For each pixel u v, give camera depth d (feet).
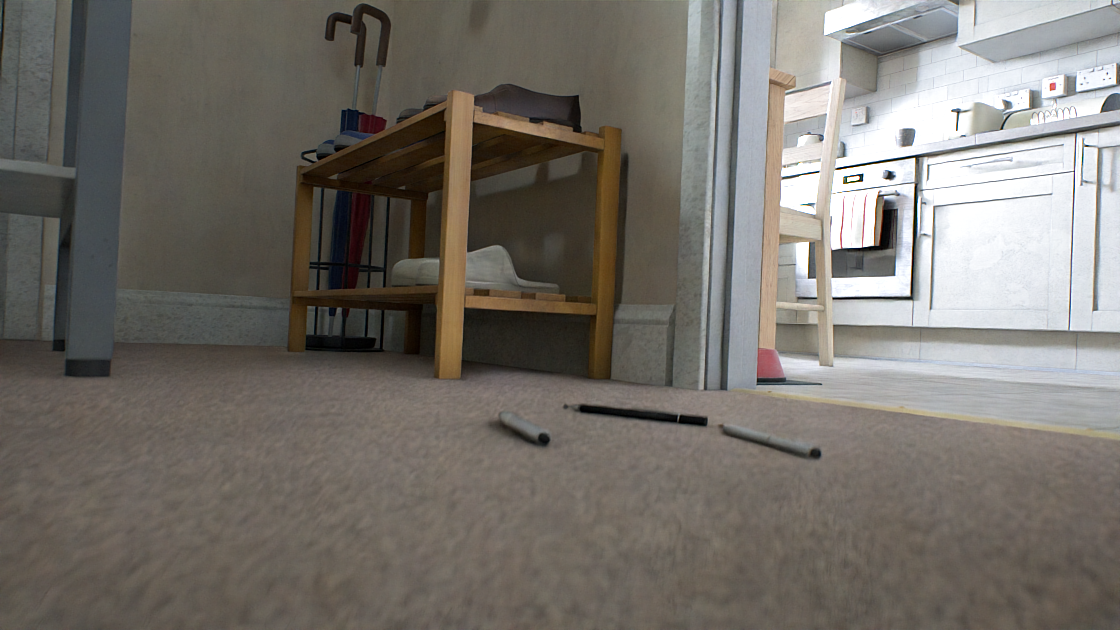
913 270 10.943
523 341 4.819
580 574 0.823
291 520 0.986
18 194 3.418
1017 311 9.716
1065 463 1.796
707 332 3.622
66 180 2.972
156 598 0.700
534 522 1.033
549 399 2.792
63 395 2.228
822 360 7.662
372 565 0.821
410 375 3.685
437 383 3.282
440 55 6.135
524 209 4.997
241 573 0.777
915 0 11.469
